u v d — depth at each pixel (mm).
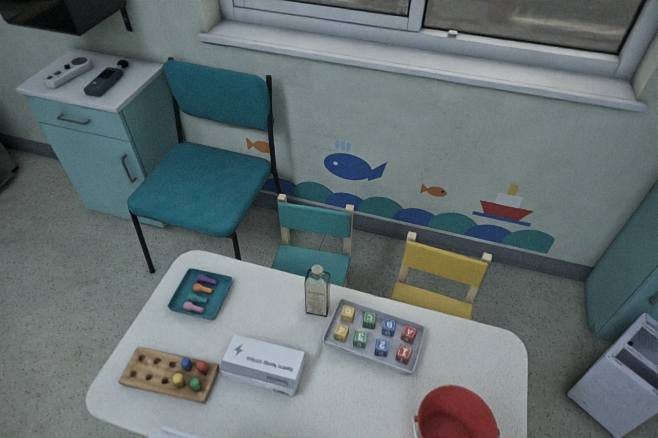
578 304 1971
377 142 1849
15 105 2377
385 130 1795
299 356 1183
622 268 1708
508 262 2109
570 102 1498
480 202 1912
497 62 1587
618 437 1578
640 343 1644
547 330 1885
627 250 1701
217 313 1324
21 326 1878
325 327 1308
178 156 1919
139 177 1936
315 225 1674
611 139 1546
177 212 1707
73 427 1611
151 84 1834
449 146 1759
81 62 1814
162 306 1351
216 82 1718
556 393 1706
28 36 2004
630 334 1517
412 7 1565
